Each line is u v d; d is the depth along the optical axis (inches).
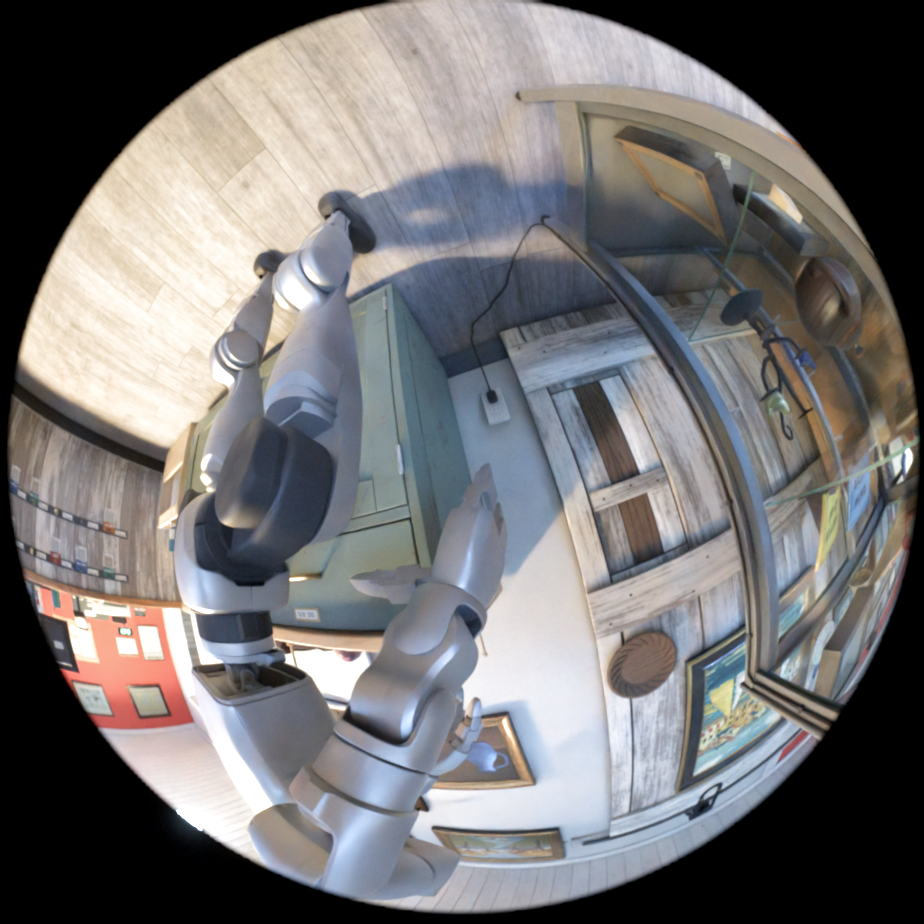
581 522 26.40
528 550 28.80
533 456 31.95
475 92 7.21
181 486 29.11
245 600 6.05
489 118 9.97
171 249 9.62
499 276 28.22
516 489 31.33
